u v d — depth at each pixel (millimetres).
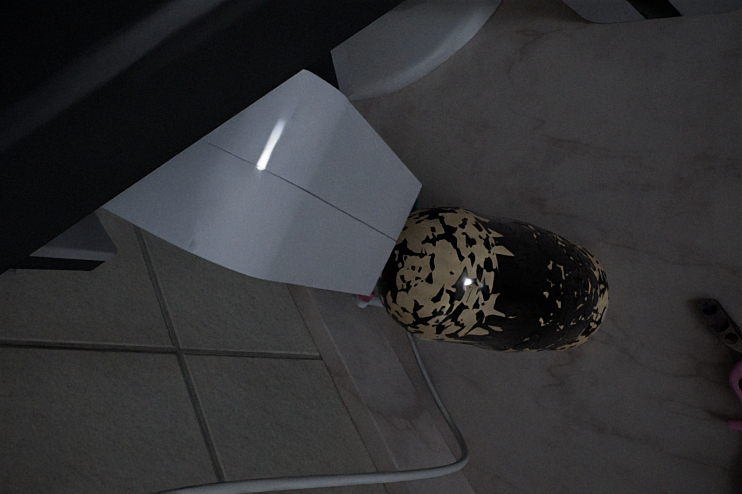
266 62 78
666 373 417
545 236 410
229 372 470
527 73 525
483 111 551
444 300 350
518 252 377
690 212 421
